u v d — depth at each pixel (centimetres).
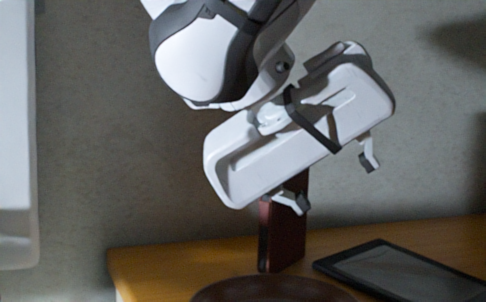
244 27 89.4
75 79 124.6
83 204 129.5
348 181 139.3
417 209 143.7
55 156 126.6
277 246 125.4
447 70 138.7
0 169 115.2
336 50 111.3
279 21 97.6
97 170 128.7
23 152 115.4
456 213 145.8
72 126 126.2
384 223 141.9
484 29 138.6
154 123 129.1
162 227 133.5
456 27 137.3
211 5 89.3
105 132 127.6
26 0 110.7
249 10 88.8
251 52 93.6
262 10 88.3
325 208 139.5
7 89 112.9
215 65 93.7
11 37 111.3
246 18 89.2
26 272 129.9
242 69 94.0
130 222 132.0
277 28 97.6
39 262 130.0
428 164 142.1
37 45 122.0
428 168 142.3
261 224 123.3
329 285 118.0
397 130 139.2
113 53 125.0
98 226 130.9
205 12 90.7
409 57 136.5
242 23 89.2
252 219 136.8
